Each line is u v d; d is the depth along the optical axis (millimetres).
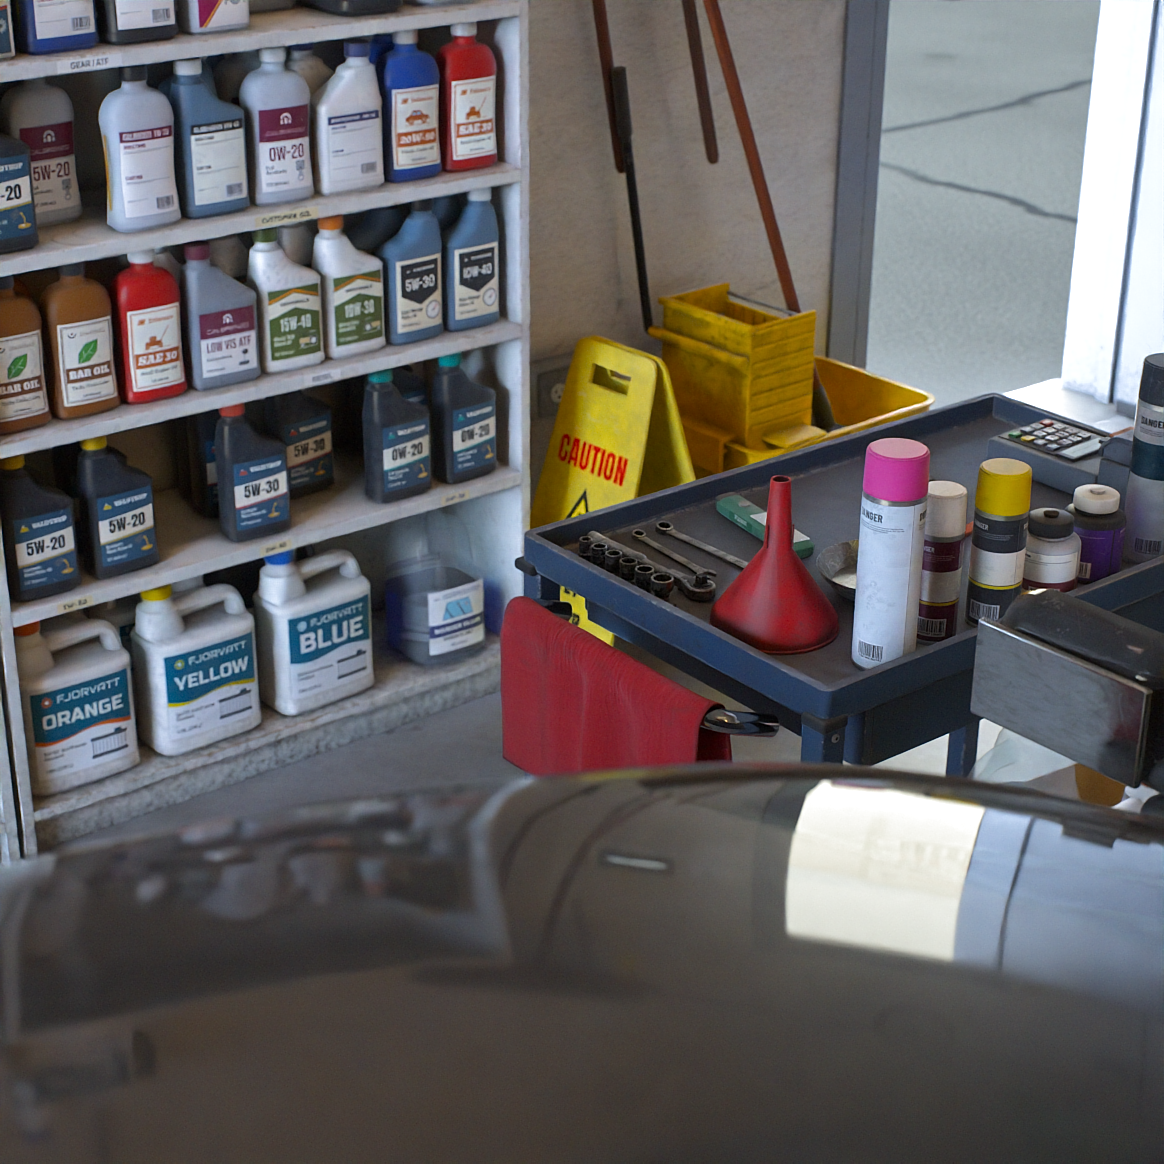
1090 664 1563
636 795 864
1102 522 2389
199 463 3485
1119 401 5239
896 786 990
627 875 756
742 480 2651
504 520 3807
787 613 2253
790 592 2257
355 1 3235
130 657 3544
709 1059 622
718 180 4195
